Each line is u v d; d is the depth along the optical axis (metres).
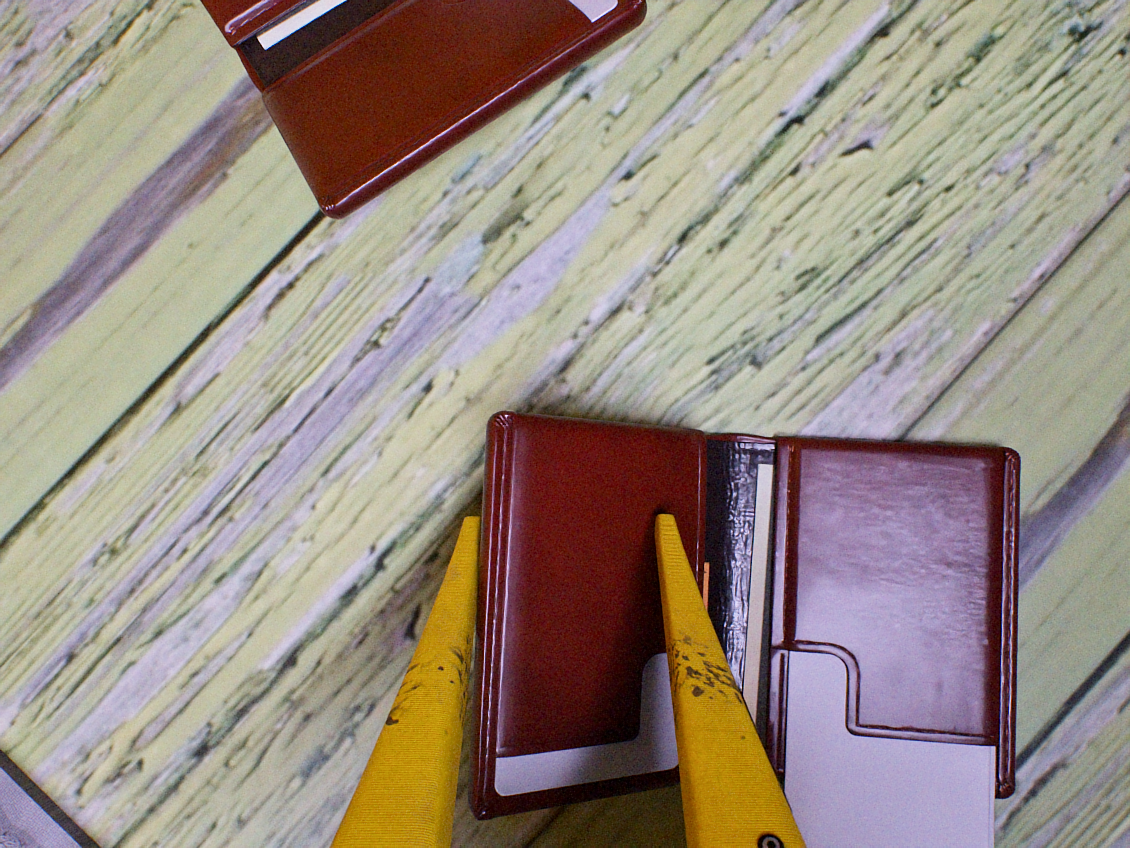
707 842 0.113
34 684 0.194
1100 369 0.194
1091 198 0.197
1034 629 0.190
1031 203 0.197
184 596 0.195
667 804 0.189
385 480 0.195
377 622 0.193
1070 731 0.188
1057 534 0.191
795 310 0.196
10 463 0.198
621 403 0.195
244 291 0.199
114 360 0.199
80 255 0.201
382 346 0.198
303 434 0.197
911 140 0.198
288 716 0.192
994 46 0.200
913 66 0.200
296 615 0.194
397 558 0.194
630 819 0.189
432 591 0.193
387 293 0.198
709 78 0.200
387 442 0.196
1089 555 0.191
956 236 0.197
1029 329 0.195
